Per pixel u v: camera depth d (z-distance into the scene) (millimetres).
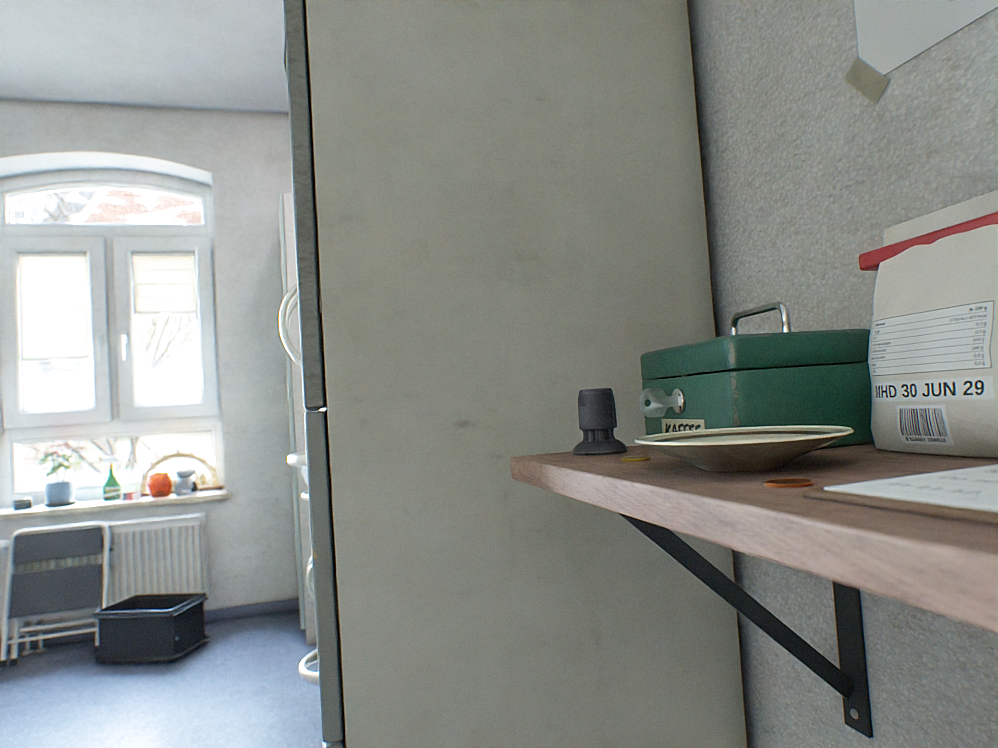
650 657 701
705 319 742
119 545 3195
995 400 339
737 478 337
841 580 212
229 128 3561
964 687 491
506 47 699
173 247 3645
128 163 3536
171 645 2845
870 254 439
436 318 662
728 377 446
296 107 640
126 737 2185
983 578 167
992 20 447
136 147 3434
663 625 707
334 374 633
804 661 575
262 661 2785
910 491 242
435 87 676
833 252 591
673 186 742
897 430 393
